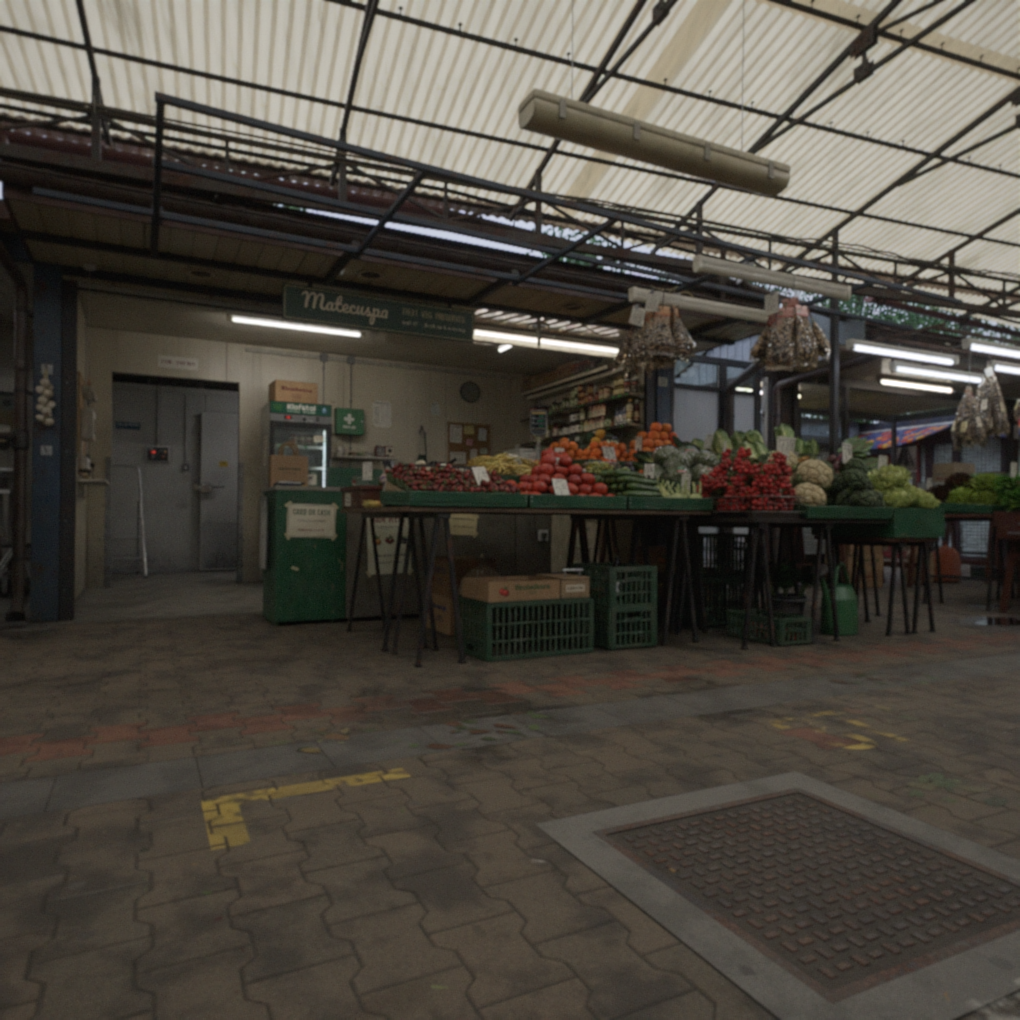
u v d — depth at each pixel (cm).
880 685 306.5
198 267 480.5
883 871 143.9
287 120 429.3
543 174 489.7
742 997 105.7
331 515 473.6
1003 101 451.6
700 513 404.9
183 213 410.4
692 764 204.6
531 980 109.0
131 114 388.7
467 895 133.0
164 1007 103.2
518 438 910.2
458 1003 103.8
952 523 875.4
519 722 245.8
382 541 488.7
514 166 479.2
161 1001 104.4
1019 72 437.6
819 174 515.1
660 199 525.3
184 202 406.8
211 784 187.6
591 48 394.7
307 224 435.8
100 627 454.3
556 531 761.1
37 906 129.8
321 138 299.5
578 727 240.1
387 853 149.6
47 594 475.4
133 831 160.0
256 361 771.8
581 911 128.0
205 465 925.0
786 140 476.3
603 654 370.4
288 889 135.1
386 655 364.1
